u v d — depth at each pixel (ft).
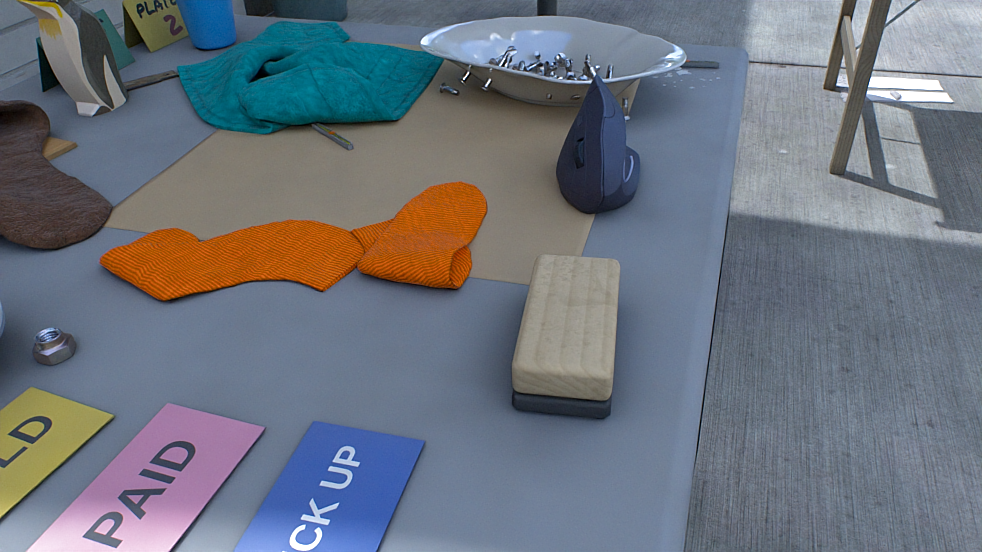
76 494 1.151
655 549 1.034
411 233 1.670
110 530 1.086
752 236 6.039
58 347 1.392
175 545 1.070
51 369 1.389
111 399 1.318
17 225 1.729
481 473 1.152
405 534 1.069
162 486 1.147
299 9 10.690
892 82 8.425
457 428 1.229
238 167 2.029
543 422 1.233
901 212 6.243
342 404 1.285
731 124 2.138
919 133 7.412
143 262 1.590
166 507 1.115
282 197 1.884
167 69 2.681
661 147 2.029
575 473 1.145
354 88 2.175
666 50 2.226
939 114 7.746
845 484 4.043
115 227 1.796
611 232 1.694
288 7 10.703
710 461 4.203
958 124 7.539
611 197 1.699
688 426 1.222
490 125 2.187
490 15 11.136
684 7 11.072
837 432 4.340
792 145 7.314
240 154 2.093
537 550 1.040
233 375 1.355
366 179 1.945
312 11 10.727
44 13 2.157
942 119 7.647
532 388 1.210
